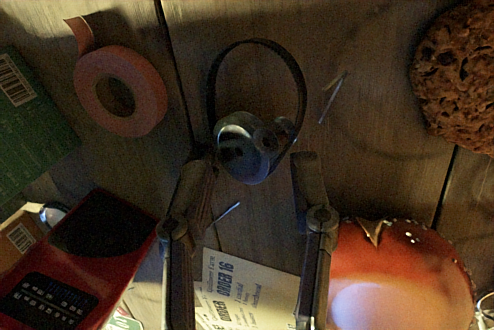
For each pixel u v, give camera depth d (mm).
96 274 215
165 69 183
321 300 95
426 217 194
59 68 203
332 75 160
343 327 194
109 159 240
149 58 182
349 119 171
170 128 207
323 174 196
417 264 155
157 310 369
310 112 175
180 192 136
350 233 174
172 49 179
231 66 172
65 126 226
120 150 232
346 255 168
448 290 155
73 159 252
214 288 305
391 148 174
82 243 225
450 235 197
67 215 234
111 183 256
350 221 184
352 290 171
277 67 165
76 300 200
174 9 162
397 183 186
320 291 95
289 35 154
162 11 167
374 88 158
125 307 388
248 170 182
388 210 199
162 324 97
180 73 182
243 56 167
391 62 149
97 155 241
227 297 307
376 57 150
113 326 432
